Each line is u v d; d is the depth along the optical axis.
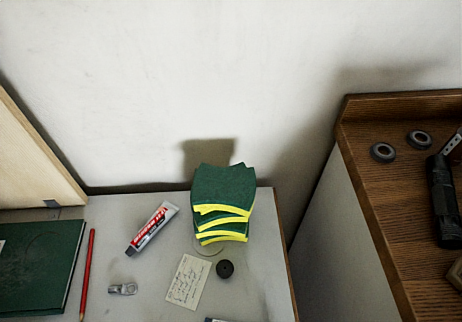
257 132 0.477
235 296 0.450
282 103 0.429
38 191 0.504
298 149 0.517
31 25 0.322
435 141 0.419
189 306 0.442
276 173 0.574
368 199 0.368
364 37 0.351
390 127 0.437
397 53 0.371
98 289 0.461
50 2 0.304
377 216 0.351
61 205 0.545
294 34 0.344
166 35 0.338
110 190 0.596
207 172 0.426
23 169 0.452
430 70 0.394
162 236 0.511
